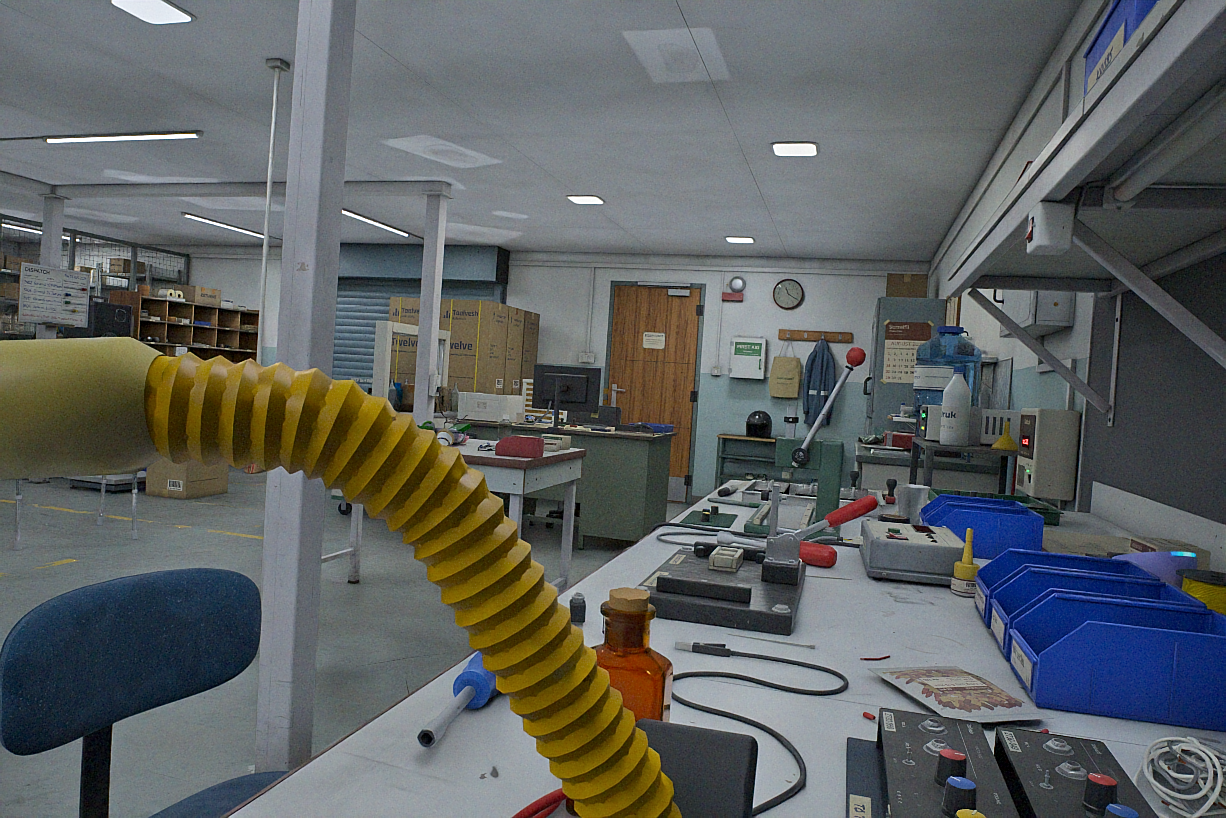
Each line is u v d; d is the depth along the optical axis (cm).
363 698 269.5
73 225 837.2
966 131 374.3
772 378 751.4
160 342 775.1
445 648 324.7
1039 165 108.9
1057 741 51.2
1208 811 49.5
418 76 352.1
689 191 527.7
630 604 45.2
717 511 160.0
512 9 281.5
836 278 742.9
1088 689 66.1
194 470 625.1
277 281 900.6
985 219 418.8
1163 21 65.9
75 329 697.2
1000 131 370.7
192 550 457.4
